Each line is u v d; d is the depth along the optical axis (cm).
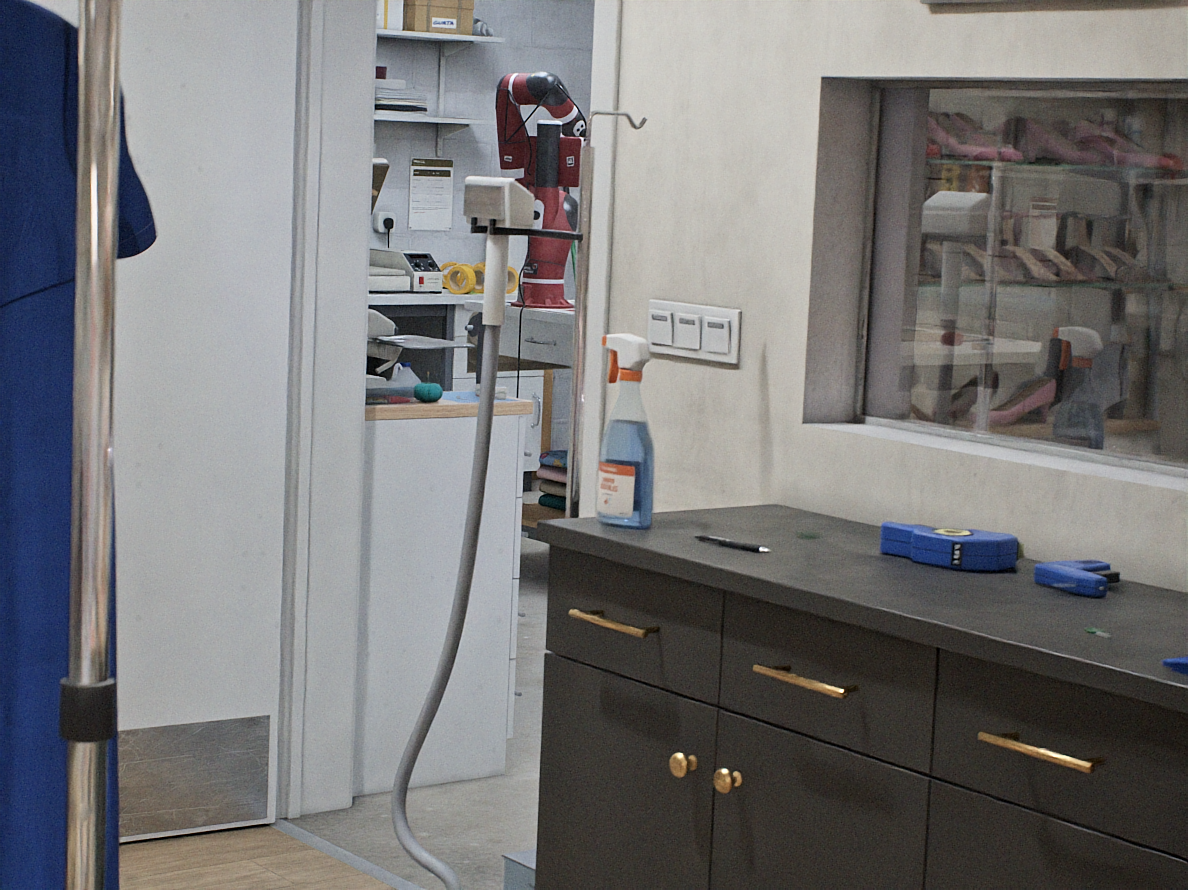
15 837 218.4
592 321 416.8
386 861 491.2
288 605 513.4
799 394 377.0
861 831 305.2
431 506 541.0
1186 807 263.9
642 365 350.2
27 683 216.8
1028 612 299.0
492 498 550.6
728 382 390.5
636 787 341.8
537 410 1008.5
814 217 373.1
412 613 541.4
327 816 521.6
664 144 401.2
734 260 388.2
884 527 337.1
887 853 301.6
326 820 518.5
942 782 293.6
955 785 292.3
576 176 798.7
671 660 334.4
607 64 410.7
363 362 517.8
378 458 531.2
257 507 501.1
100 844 171.3
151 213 218.6
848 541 347.7
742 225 386.3
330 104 504.8
